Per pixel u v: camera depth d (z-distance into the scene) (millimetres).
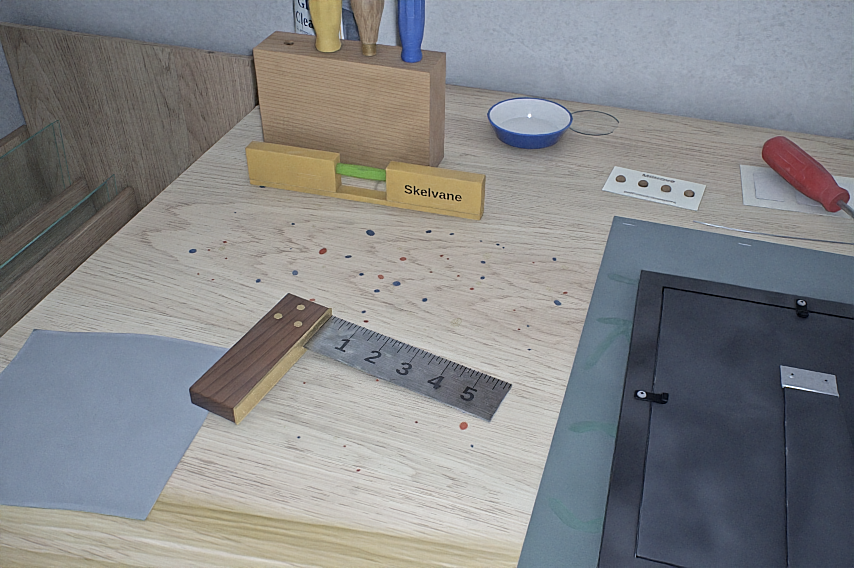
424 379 600
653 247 733
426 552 491
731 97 930
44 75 1189
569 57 962
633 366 591
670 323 630
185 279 700
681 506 497
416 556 489
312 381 604
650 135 905
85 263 718
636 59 939
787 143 816
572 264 718
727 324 629
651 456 527
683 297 654
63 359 621
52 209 1224
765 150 829
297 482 532
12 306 1066
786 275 701
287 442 558
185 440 559
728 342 613
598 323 651
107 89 1168
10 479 532
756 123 938
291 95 822
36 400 588
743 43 893
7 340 639
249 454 550
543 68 979
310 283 696
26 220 1191
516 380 605
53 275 1128
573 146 885
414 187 770
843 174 839
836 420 547
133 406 584
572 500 517
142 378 606
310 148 852
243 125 922
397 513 513
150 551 492
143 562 486
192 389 573
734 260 718
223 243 742
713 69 919
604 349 627
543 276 704
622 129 916
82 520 509
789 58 887
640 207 790
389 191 781
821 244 742
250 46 1087
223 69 1087
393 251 733
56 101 1210
